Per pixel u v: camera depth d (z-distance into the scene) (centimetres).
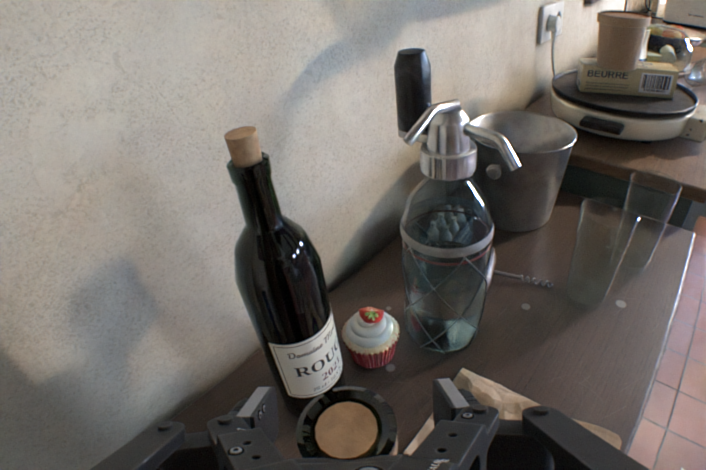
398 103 36.7
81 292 35.0
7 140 26.8
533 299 53.9
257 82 41.3
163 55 33.4
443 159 35.4
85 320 36.1
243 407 14.4
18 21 24.6
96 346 37.7
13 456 33.9
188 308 44.7
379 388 46.4
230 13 36.4
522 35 83.1
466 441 9.5
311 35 44.1
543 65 97.6
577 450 9.1
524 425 11.7
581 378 43.2
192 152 38.8
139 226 37.3
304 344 35.8
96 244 34.7
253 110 42.2
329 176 54.2
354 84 51.7
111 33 29.6
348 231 61.3
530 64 91.1
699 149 69.4
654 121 67.3
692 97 72.8
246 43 38.8
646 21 64.9
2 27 24.0
